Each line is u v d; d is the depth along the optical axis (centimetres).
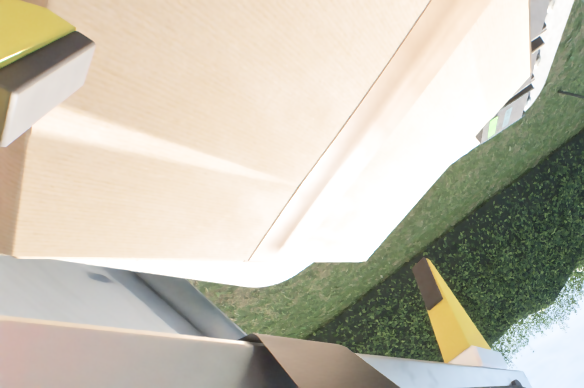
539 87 39.2
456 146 21.9
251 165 11.9
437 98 16.1
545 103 187.1
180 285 37.5
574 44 150.8
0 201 8.1
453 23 12.7
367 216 21.5
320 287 184.6
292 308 181.9
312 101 11.4
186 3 7.2
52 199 8.5
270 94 10.2
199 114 9.3
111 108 7.8
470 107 19.0
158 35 7.3
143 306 33.6
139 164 9.3
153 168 9.6
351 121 13.4
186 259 13.8
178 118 9.0
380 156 16.8
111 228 10.3
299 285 163.2
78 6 6.2
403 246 227.0
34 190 8.1
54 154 7.8
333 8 9.3
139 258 11.9
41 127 7.3
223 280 27.8
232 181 11.9
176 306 36.8
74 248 10.0
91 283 30.4
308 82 10.7
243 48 8.6
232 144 10.7
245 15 8.1
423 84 14.5
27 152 7.4
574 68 173.9
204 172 10.9
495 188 263.5
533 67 31.5
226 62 8.6
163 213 11.1
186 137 9.5
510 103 34.6
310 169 14.2
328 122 12.7
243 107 9.9
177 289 37.1
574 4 123.1
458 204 233.7
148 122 8.6
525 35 16.8
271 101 10.4
